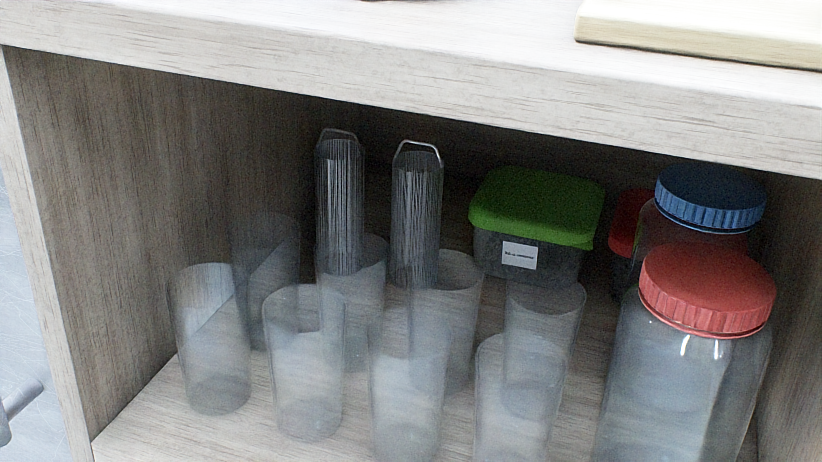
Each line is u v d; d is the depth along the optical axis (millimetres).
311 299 897
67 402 684
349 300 898
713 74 392
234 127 834
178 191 757
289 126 958
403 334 849
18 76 543
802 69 405
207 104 775
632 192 962
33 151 569
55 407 724
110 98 638
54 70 573
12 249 642
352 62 431
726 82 383
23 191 581
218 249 852
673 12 421
